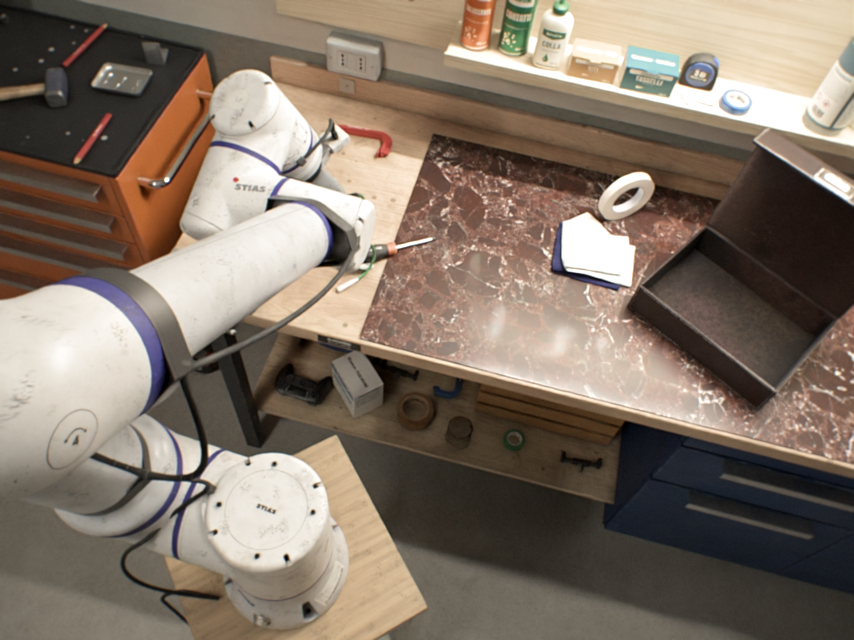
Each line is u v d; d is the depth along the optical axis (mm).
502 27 1424
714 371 1391
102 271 506
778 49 1391
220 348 1690
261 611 1050
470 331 1415
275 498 919
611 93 1409
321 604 1079
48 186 1541
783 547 1832
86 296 463
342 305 1430
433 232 1552
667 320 1410
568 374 1378
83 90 1650
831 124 1363
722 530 1838
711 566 2092
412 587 1141
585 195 1651
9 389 379
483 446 2038
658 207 1648
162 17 1740
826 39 1352
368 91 1746
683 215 1640
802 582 2086
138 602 1917
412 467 2193
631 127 1665
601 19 1432
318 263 866
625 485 1901
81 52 1715
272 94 923
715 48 1422
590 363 1395
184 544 918
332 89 1769
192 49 1756
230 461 967
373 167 1652
